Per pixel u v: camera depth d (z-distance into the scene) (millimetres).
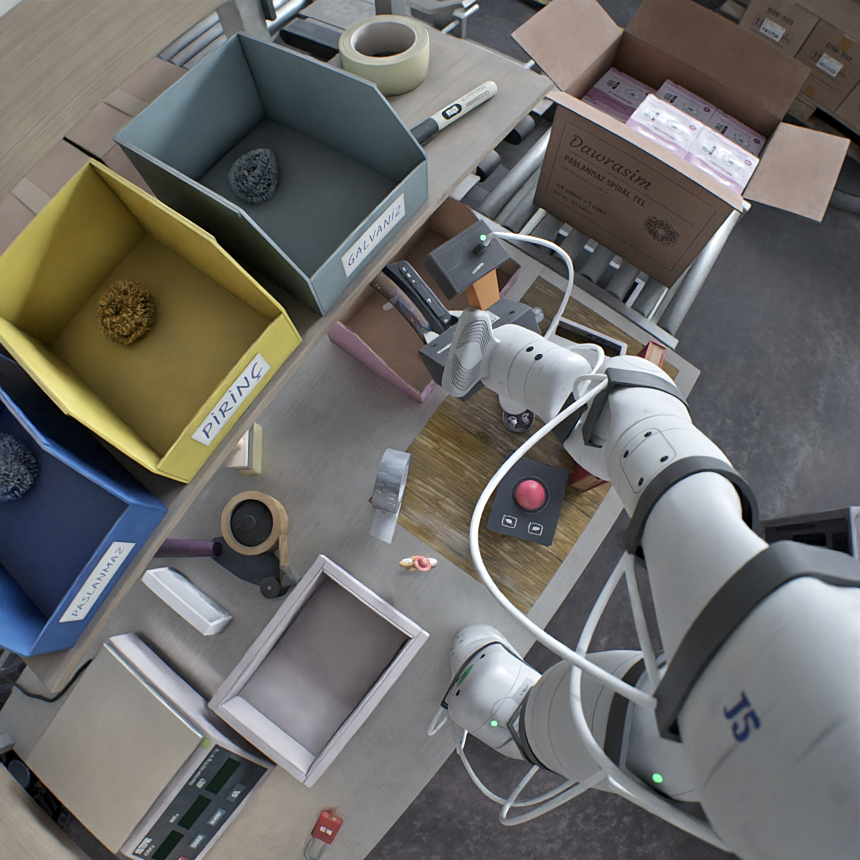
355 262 465
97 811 613
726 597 154
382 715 752
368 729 746
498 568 806
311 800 716
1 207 923
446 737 742
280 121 536
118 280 492
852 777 87
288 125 534
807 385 1733
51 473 442
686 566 191
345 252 438
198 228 365
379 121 438
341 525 827
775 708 114
